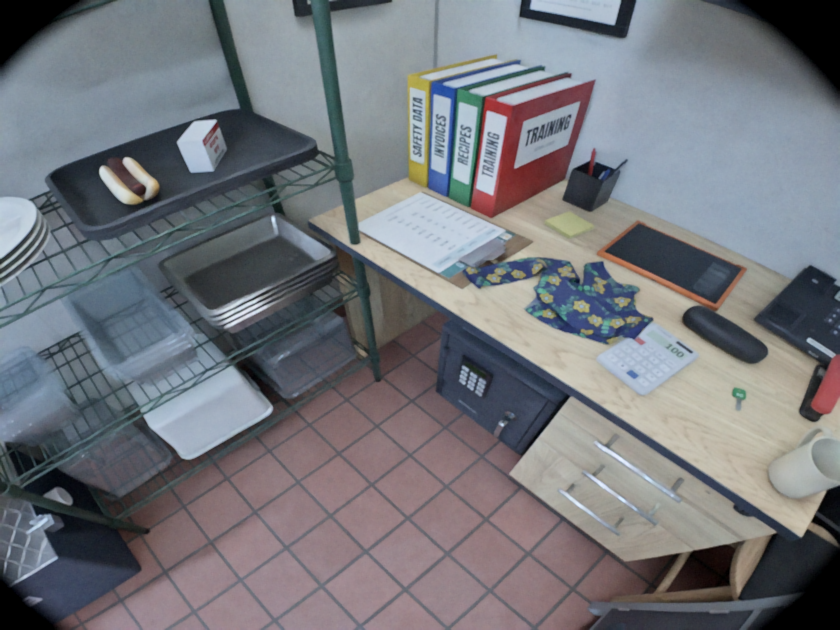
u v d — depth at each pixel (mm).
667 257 873
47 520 818
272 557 1122
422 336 1652
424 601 1048
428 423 1402
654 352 701
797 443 595
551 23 854
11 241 526
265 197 1099
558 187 1076
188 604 1029
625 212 1003
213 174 690
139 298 1046
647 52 766
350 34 926
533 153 907
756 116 706
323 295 1540
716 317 724
